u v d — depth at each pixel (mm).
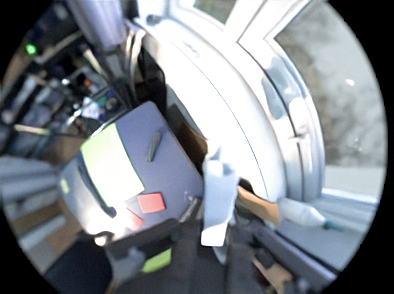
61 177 159
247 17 72
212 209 60
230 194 56
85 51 83
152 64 367
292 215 124
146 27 154
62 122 556
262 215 195
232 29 119
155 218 269
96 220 185
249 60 156
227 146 69
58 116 490
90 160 228
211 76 177
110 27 111
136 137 287
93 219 182
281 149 214
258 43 109
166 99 582
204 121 316
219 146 67
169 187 296
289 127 163
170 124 973
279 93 156
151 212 269
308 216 83
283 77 118
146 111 302
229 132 180
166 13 170
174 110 569
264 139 197
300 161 161
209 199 60
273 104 177
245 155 176
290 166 199
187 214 281
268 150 199
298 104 119
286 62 94
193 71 167
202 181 327
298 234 115
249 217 414
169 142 312
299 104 116
